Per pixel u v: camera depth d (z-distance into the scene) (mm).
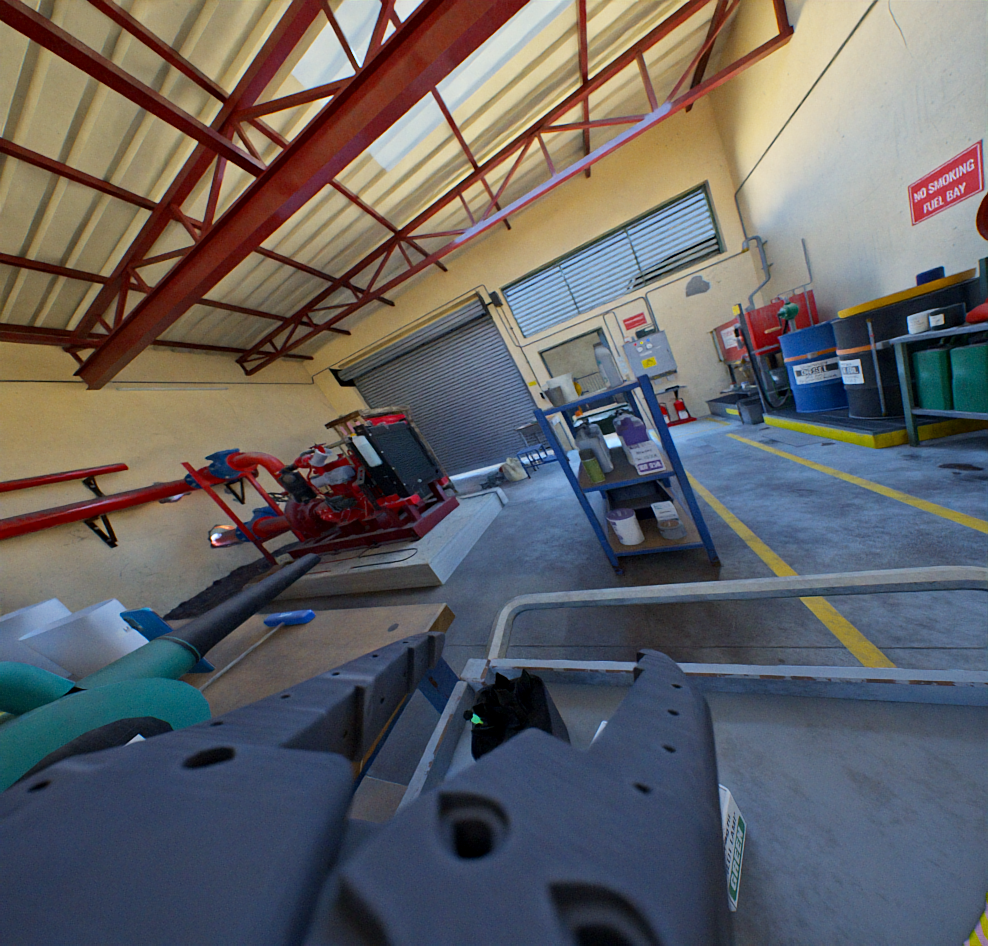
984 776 154
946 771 160
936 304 1617
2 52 1472
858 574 269
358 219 3215
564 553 1873
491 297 4504
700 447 3064
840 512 1419
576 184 3824
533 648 1215
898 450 1791
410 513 2507
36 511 2676
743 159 3152
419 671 81
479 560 2164
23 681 220
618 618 1225
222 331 4205
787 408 3001
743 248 3412
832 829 153
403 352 5304
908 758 168
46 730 209
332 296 4340
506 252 4345
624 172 3659
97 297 2882
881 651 816
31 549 2727
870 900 132
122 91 1361
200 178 2321
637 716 50
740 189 3373
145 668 266
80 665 524
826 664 828
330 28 1789
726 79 2401
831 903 134
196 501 3854
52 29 1155
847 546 1207
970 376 1382
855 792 163
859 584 262
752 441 2750
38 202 2086
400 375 5779
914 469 1560
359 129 1666
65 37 1184
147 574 3265
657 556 1541
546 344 4723
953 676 180
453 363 5391
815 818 159
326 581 2363
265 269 3401
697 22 2506
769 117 2671
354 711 59
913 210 1974
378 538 2680
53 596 2732
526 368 4963
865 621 905
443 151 2800
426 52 1492
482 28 1406
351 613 485
